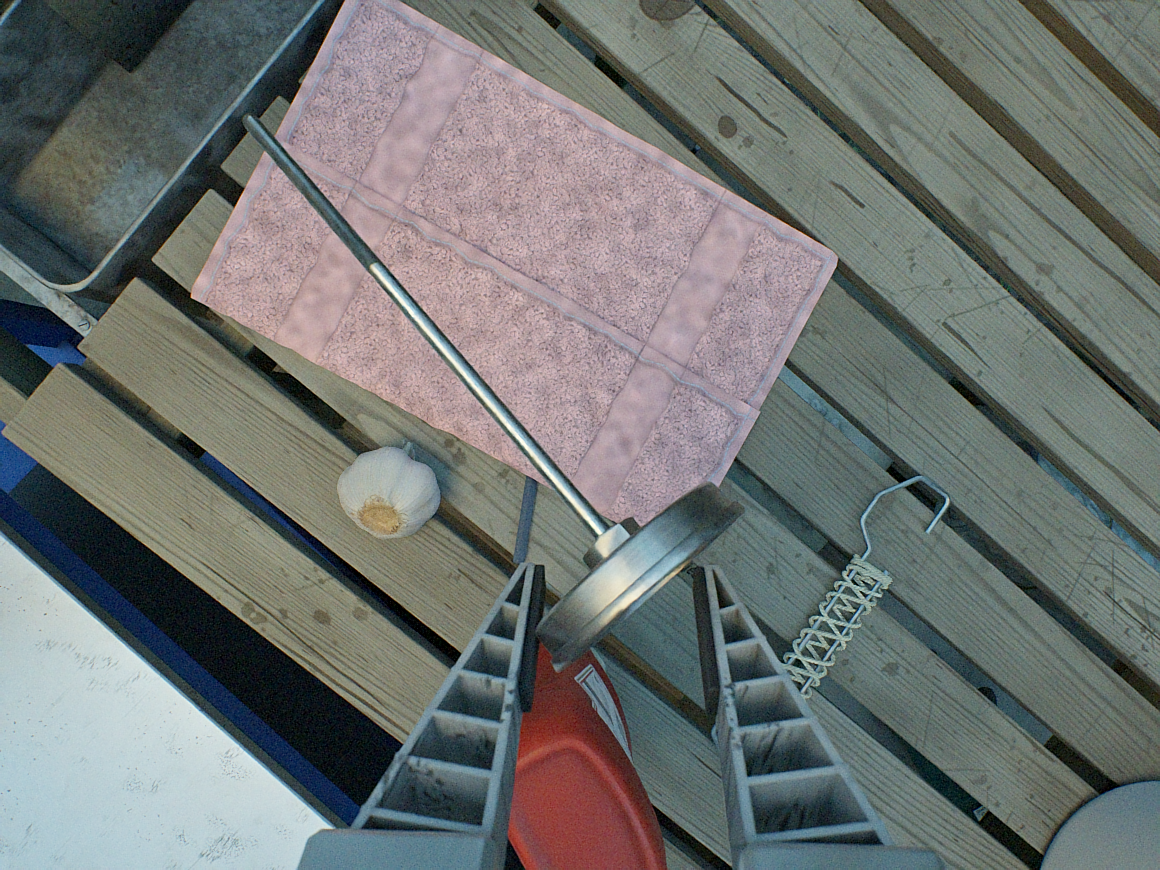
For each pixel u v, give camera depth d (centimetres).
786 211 42.6
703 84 41.7
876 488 43.7
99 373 42.5
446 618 42.7
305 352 40.5
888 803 45.1
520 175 40.8
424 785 12.0
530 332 40.7
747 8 41.5
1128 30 42.9
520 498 42.5
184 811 56.9
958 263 43.2
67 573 57.2
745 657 13.9
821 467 43.5
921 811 45.2
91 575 59.3
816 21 41.8
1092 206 44.2
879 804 45.1
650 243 41.6
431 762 11.7
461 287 40.6
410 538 42.3
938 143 42.6
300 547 42.6
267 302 40.2
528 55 41.0
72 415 40.8
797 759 12.7
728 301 42.0
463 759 13.0
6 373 43.0
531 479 41.9
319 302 40.4
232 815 57.1
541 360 40.7
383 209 40.2
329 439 41.7
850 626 43.2
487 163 40.7
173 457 41.3
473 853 10.2
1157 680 45.6
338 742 91.1
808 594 43.9
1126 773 45.9
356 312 40.5
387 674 42.8
